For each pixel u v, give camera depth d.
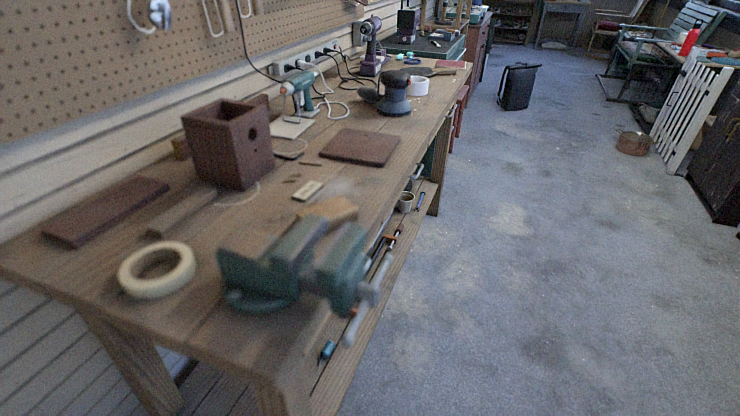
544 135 3.333
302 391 0.710
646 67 3.863
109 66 0.761
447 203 2.405
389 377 1.416
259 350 0.503
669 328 1.624
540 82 4.714
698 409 1.335
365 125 1.158
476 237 2.122
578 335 1.586
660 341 1.568
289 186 0.852
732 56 3.102
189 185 0.850
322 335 1.288
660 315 1.682
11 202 0.679
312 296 0.583
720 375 1.445
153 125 0.924
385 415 1.300
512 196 2.487
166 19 0.799
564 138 3.287
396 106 1.203
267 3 1.177
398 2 2.448
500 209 2.358
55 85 0.679
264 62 1.272
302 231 0.514
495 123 3.551
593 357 1.500
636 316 1.675
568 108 3.931
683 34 3.413
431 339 1.558
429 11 3.265
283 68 1.323
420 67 1.700
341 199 0.759
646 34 5.007
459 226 2.205
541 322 1.639
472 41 3.513
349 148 0.990
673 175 2.762
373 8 2.059
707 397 1.372
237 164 0.788
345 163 0.949
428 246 2.049
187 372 1.260
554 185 2.614
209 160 0.814
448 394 1.365
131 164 0.891
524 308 1.702
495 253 2.011
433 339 1.558
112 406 0.993
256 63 1.235
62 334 0.825
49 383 0.820
